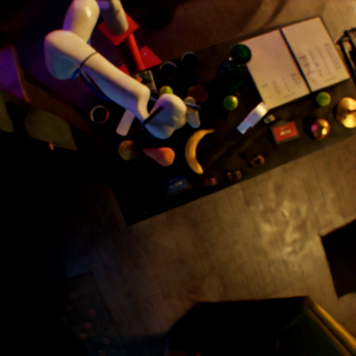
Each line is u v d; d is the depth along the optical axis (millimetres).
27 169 979
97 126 1000
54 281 1935
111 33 1101
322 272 1909
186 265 1921
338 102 976
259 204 1912
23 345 1944
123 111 998
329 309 1910
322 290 1910
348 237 1904
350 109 956
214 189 996
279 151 992
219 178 996
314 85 969
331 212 1905
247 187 1912
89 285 1927
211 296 1921
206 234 1918
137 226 1924
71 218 1929
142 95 590
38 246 1934
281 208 1910
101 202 1926
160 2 1910
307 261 1910
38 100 1073
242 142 994
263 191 1911
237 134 994
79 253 1931
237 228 1915
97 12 726
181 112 597
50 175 1284
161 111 585
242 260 1916
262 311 1917
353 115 962
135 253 1925
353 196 1902
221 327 1922
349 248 1905
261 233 1913
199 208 1917
